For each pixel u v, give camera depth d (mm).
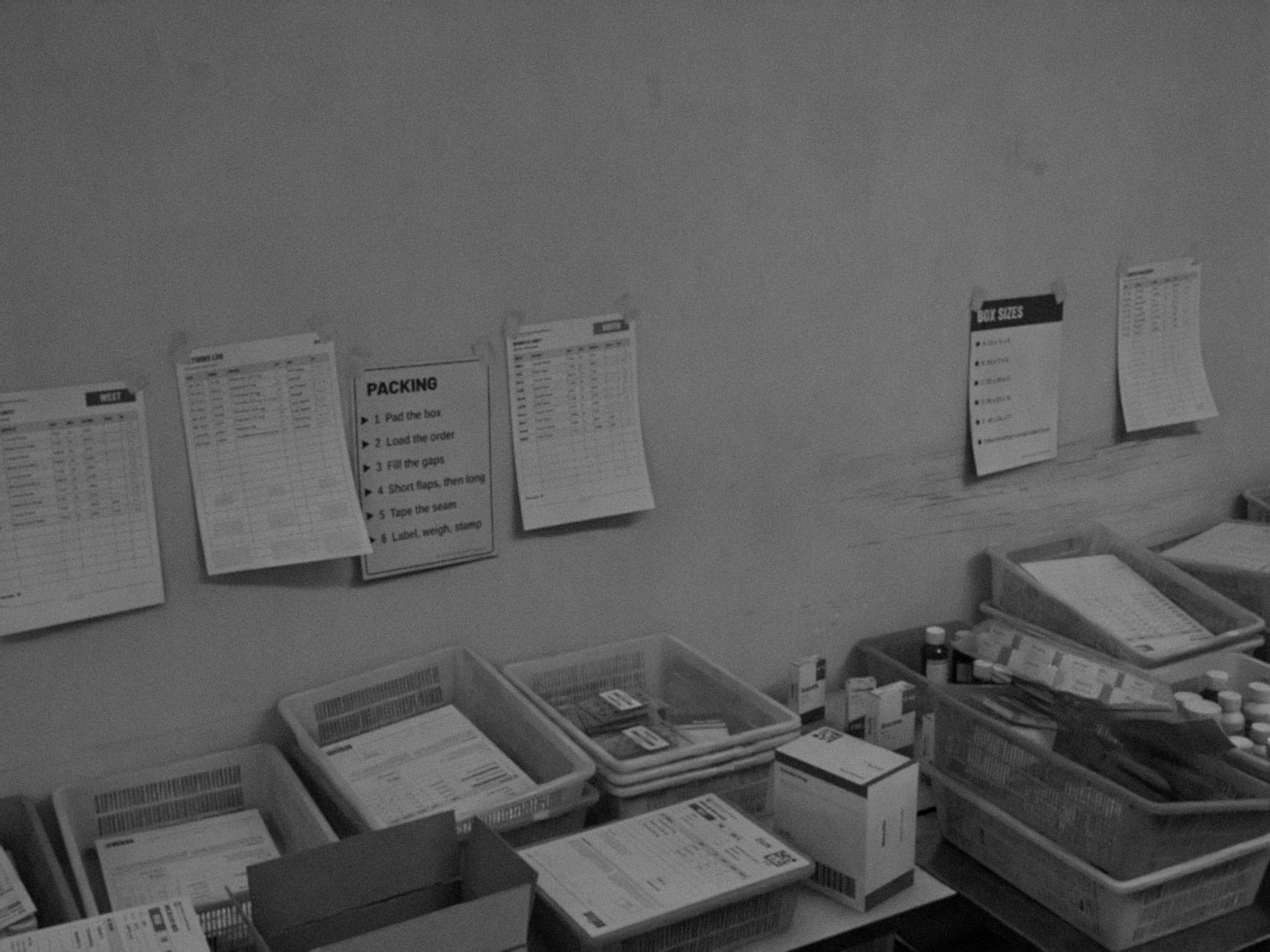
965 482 2650
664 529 2361
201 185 1905
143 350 1914
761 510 2446
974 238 2541
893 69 2385
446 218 2074
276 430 2020
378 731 2126
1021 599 2621
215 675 2054
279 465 2028
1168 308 2802
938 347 2554
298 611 2093
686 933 1731
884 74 2379
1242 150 2810
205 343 1951
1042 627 2594
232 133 1910
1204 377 2857
